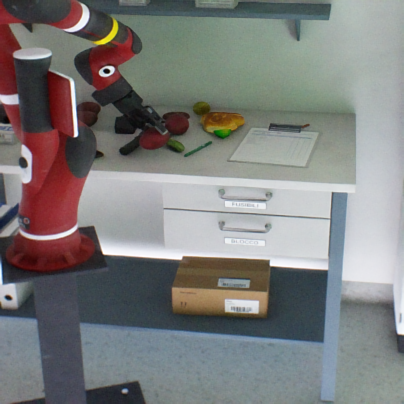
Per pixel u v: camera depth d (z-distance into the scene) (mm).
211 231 2214
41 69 1748
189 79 2706
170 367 2551
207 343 2679
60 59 2745
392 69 2592
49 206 1840
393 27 2540
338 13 2548
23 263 1883
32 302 2637
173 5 2506
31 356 2606
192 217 2206
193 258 2719
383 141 2691
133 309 2598
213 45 2648
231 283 2557
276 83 2667
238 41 2631
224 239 2216
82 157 1846
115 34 1993
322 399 2390
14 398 2401
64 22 1831
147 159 2248
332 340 2305
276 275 2815
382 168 2728
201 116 2632
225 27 2619
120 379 2491
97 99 2192
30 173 1828
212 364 2567
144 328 2496
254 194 2152
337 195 2129
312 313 2577
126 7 2469
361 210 2800
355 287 2917
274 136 2431
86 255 1922
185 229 2224
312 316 2560
